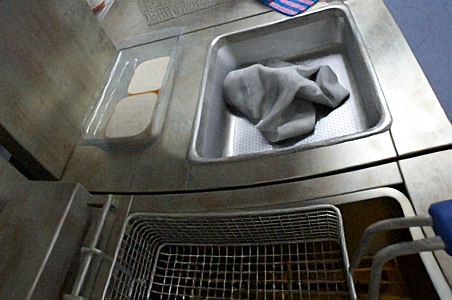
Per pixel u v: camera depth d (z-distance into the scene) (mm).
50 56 659
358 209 355
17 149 532
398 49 517
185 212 428
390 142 388
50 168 560
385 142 391
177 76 722
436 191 309
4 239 362
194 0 1000
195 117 591
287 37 748
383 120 419
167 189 476
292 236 415
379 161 375
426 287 287
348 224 379
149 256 426
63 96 659
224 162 481
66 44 716
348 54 677
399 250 158
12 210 403
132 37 963
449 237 145
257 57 784
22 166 607
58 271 329
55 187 420
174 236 422
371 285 179
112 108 711
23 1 629
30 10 642
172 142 561
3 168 496
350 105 580
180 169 502
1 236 368
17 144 521
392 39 543
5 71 541
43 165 548
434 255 268
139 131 575
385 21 590
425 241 154
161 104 636
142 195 482
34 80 599
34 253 331
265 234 383
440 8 1689
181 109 627
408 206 310
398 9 1861
